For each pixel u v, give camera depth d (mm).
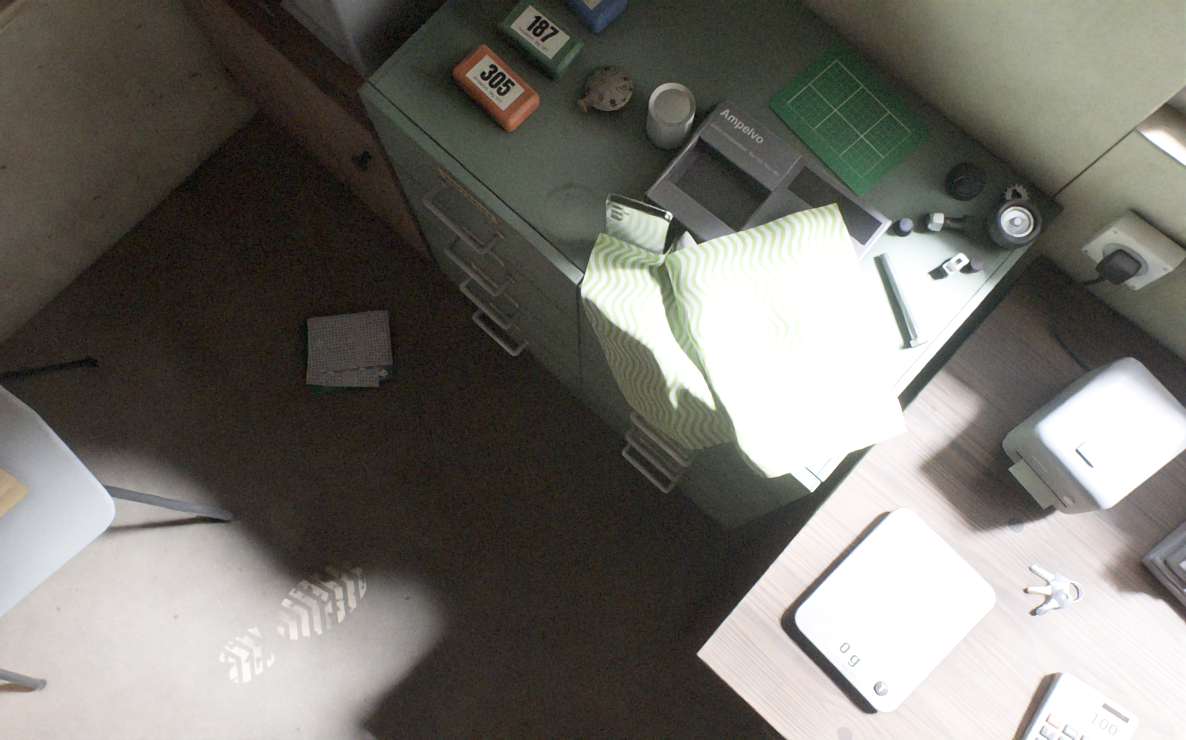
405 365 2196
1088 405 1300
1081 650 1367
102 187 2086
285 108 1966
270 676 2066
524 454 2159
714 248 1300
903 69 1379
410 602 2096
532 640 2082
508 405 2180
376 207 2102
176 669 2069
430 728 2047
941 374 1441
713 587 2105
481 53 1369
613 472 2152
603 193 1365
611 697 2060
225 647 2077
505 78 1361
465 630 2085
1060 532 1397
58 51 1770
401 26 1526
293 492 2140
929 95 1382
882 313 1334
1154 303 1393
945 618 1356
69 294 2223
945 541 1394
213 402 2178
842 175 1369
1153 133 1175
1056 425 1296
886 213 1361
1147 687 1359
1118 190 1271
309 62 1579
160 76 1993
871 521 1398
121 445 2158
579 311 1475
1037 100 1247
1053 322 1451
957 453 1418
